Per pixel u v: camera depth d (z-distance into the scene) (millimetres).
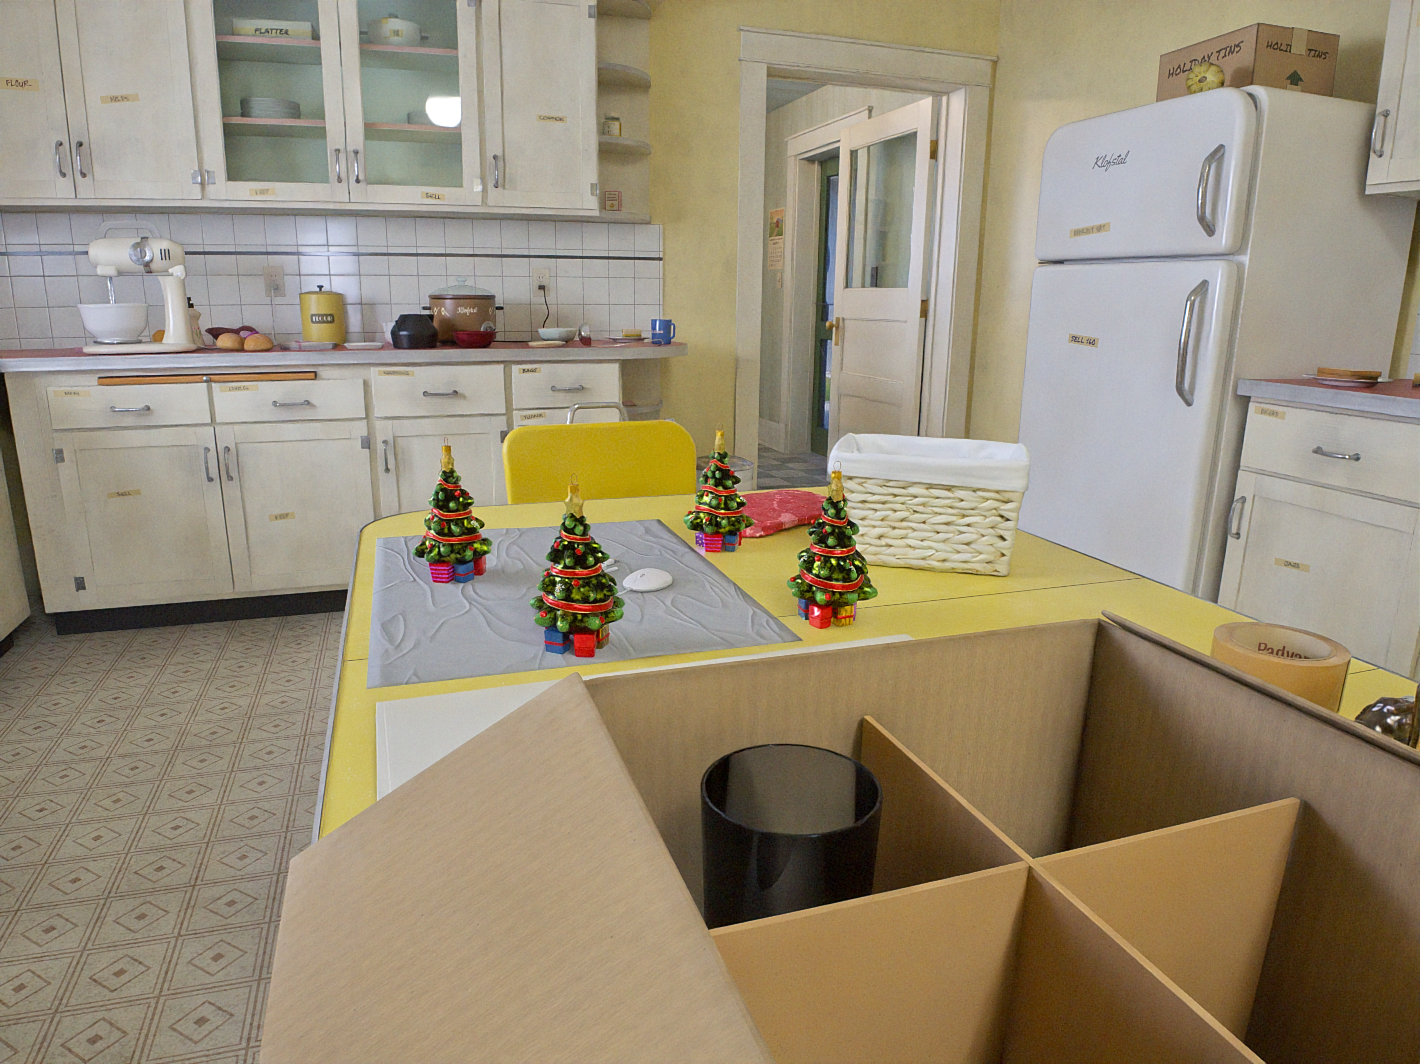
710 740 385
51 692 2505
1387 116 2134
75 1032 1328
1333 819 324
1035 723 439
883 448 1215
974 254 4220
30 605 3215
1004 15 3956
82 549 2820
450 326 3243
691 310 3886
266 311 3367
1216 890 331
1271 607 2242
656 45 3572
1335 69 2360
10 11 2653
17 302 3101
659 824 387
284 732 2307
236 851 1801
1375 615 1983
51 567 2821
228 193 2966
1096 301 2607
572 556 814
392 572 1081
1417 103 2071
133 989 1422
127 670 2668
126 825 1877
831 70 3809
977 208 4167
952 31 3938
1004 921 298
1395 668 1938
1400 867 300
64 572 2837
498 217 3510
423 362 3029
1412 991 297
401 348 3072
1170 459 2392
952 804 338
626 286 3767
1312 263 2267
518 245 3593
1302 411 2113
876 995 288
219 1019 1369
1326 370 2152
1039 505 2919
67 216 3086
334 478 3019
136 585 2897
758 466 6093
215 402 2840
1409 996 298
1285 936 346
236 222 3261
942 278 4315
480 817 298
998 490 1055
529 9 3119
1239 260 2222
